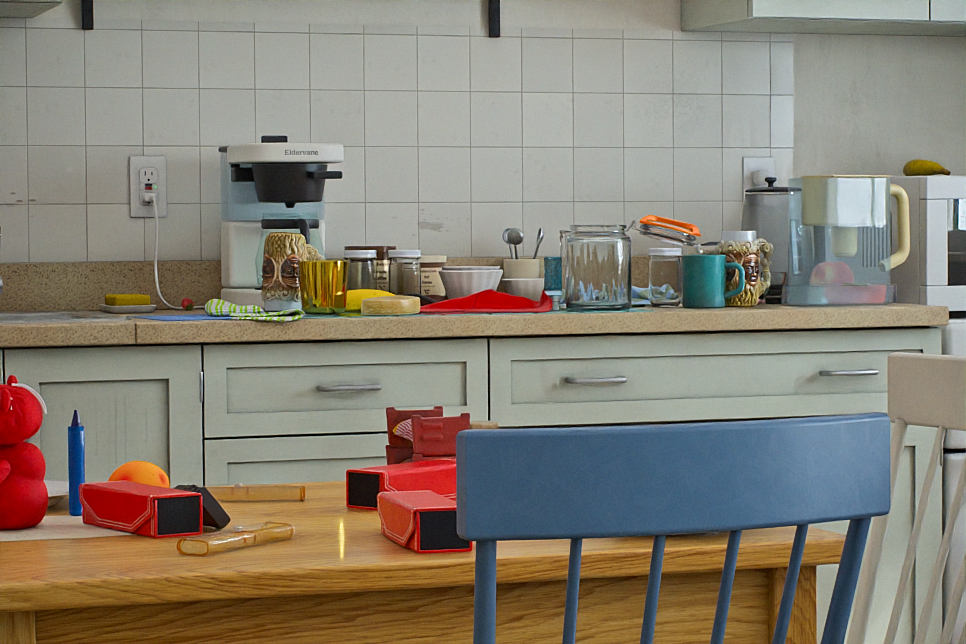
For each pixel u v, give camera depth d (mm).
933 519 4598
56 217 4653
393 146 4864
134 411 4106
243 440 4164
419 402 4270
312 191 4508
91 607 2303
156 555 2416
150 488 2618
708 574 2508
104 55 4671
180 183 4728
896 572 4584
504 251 4947
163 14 4710
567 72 4978
